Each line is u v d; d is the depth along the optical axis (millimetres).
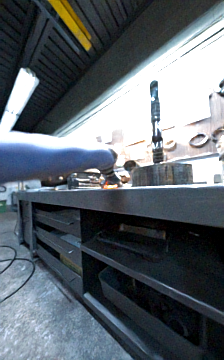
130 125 1519
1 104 2935
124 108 1629
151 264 435
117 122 1712
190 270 398
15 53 1866
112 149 308
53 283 785
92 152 231
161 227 737
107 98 1834
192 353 338
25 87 1783
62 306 627
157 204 325
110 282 673
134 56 1521
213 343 408
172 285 339
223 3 981
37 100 2877
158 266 423
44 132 3456
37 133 3830
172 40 1233
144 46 1433
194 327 454
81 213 631
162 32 1297
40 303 647
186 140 1136
